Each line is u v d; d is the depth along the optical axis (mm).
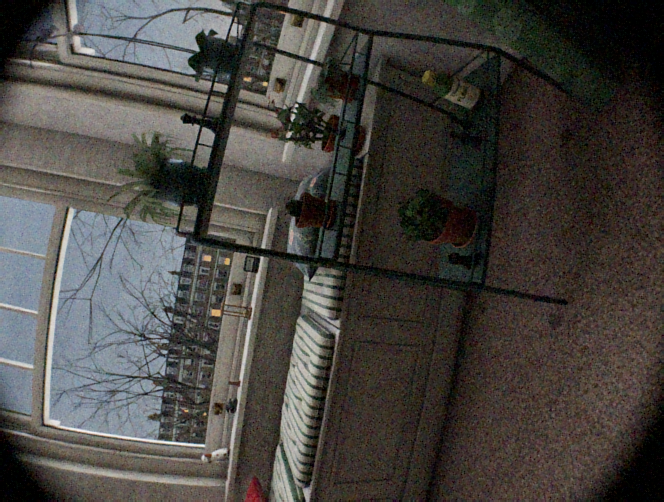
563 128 713
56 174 1099
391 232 914
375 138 890
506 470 684
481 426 804
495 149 602
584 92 571
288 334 1318
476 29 832
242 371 1194
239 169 1271
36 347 1077
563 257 675
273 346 1298
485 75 653
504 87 943
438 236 598
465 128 693
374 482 878
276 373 1298
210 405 1296
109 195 1167
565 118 708
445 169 972
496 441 741
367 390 882
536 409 657
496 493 689
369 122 909
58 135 1051
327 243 676
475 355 893
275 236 1310
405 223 639
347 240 864
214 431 1290
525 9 450
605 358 532
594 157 623
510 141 897
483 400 822
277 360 1301
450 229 584
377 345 887
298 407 927
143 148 528
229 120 671
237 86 661
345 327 866
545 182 755
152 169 572
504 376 774
